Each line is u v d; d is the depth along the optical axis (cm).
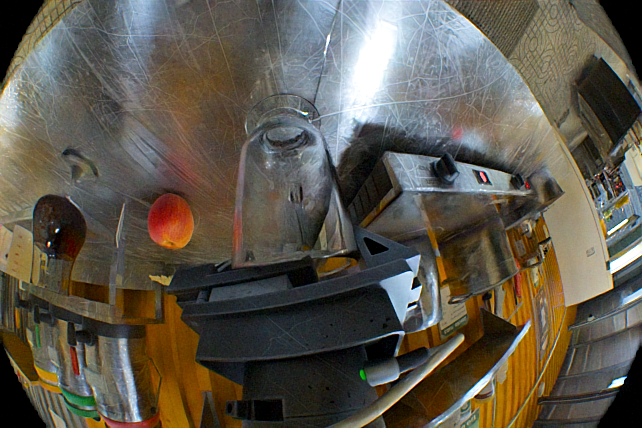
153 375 34.3
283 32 9.3
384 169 20.5
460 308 67.3
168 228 18.3
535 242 111.5
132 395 16.2
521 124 18.3
